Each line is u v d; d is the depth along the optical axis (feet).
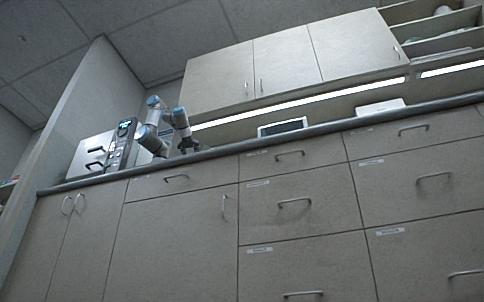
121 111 8.218
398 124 3.404
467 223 2.540
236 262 3.166
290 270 2.918
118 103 8.141
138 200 4.194
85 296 3.573
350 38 5.913
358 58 5.494
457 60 4.874
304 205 3.266
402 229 2.739
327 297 2.649
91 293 3.568
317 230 3.054
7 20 7.427
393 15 6.368
